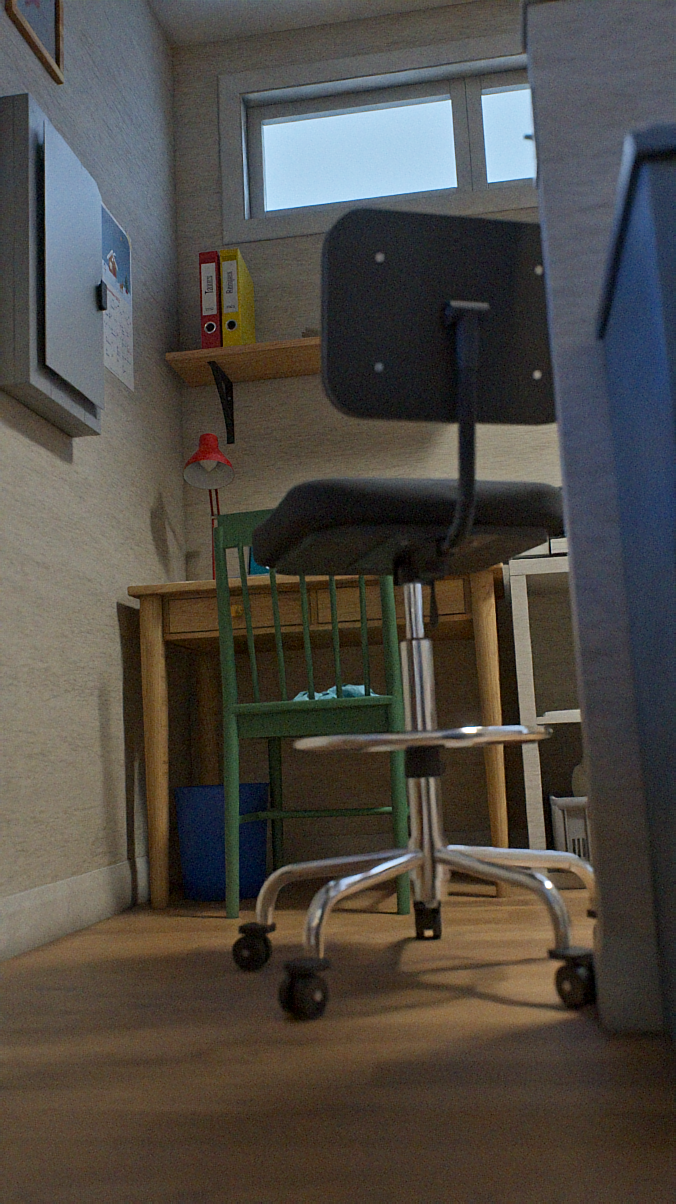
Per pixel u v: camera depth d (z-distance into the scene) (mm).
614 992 1268
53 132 2203
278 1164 902
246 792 2638
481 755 3005
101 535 2558
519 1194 818
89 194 2382
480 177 3318
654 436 993
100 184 2723
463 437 1500
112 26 2903
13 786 2023
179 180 3402
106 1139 983
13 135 2136
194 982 1659
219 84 3418
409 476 3150
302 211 3397
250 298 3231
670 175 942
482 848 1691
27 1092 1138
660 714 1090
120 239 2840
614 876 1293
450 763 3016
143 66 3154
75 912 2241
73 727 2316
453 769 3012
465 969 1656
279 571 1839
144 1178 887
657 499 1003
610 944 1279
